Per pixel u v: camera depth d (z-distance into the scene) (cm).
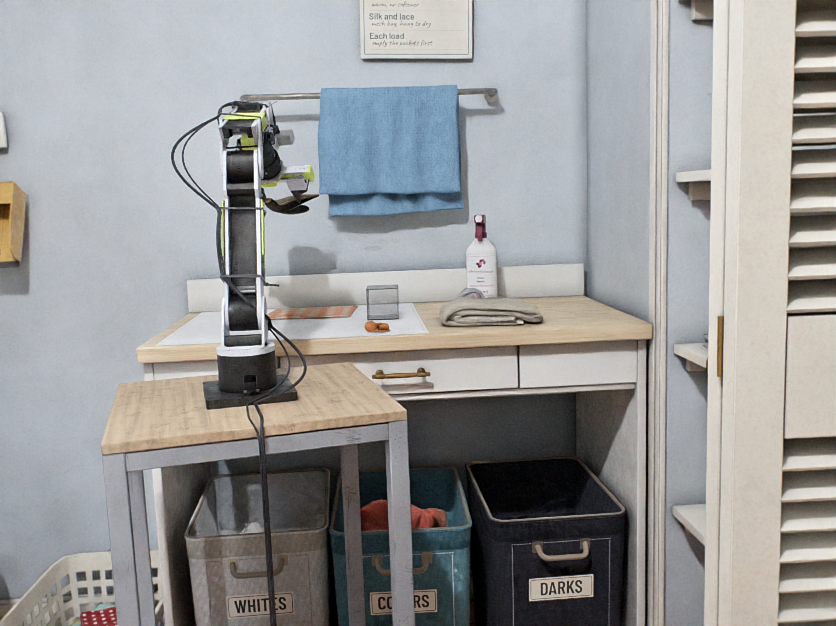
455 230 224.5
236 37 213.6
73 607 220.4
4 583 229.7
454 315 179.5
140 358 166.7
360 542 159.8
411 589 123.7
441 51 215.4
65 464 226.2
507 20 217.6
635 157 185.3
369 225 222.7
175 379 147.1
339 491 203.2
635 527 183.7
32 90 212.0
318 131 207.8
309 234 222.0
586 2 218.0
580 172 224.6
